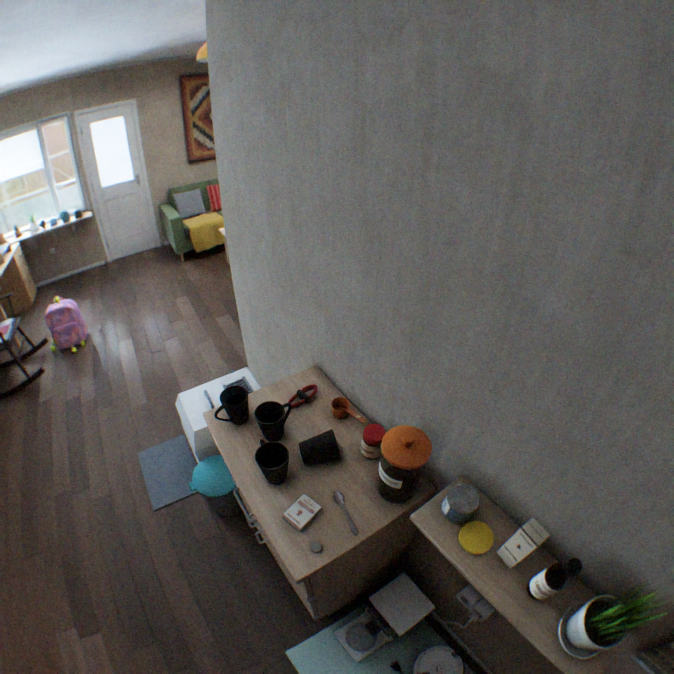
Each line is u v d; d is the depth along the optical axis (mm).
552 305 479
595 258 396
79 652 927
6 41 1160
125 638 1044
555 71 335
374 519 835
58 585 1167
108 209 3939
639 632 394
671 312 321
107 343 2801
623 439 419
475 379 671
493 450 681
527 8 316
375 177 719
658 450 367
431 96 519
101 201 3824
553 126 375
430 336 747
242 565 1424
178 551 1448
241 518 1631
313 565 734
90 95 3057
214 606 1244
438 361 751
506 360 590
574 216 402
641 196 313
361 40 583
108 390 2336
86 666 883
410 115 574
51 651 884
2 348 2037
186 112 3838
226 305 3299
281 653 1092
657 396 360
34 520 1425
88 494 1635
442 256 643
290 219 1120
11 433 1897
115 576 1283
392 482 809
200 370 2551
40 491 1585
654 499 378
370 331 943
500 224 512
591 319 428
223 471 1557
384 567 1186
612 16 236
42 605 1055
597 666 368
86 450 1884
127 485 1723
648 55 228
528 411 576
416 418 891
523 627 475
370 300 895
